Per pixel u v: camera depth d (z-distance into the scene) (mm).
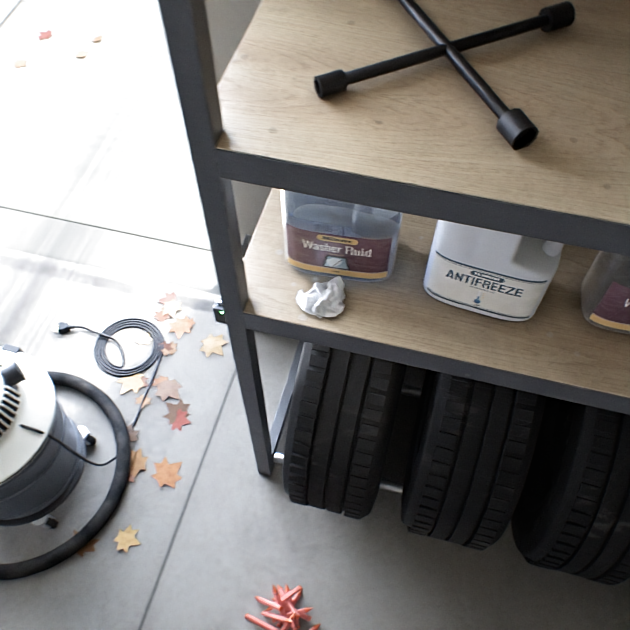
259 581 1637
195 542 1688
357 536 1691
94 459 1808
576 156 781
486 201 752
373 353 1099
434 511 1304
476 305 1073
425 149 791
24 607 1612
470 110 825
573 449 1223
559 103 830
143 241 2206
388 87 850
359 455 1274
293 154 789
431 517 1326
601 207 740
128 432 1823
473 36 866
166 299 2076
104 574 1650
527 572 1640
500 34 873
